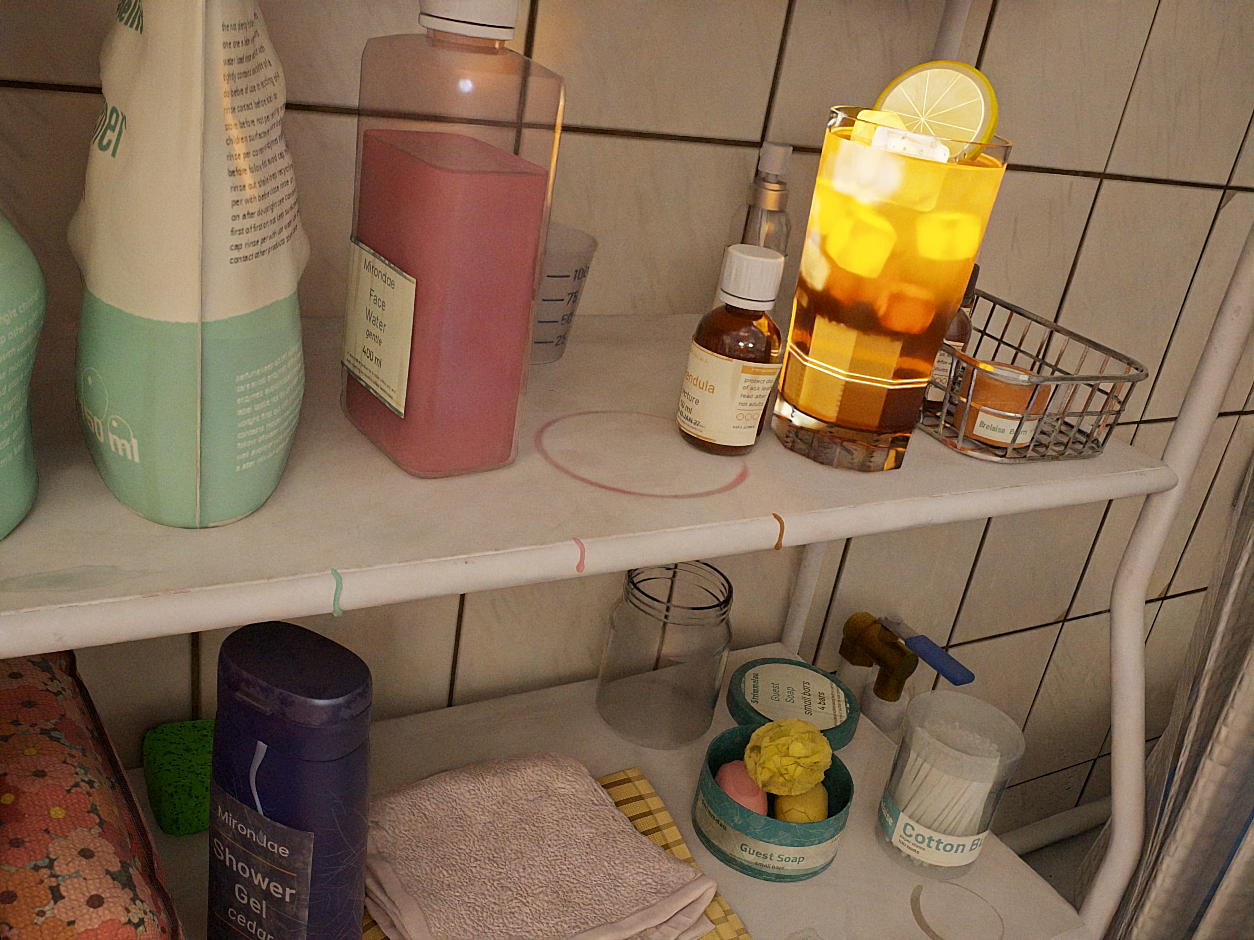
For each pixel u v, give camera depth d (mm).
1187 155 853
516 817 580
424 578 354
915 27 674
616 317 629
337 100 527
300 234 367
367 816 436
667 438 480
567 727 702
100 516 348
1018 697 1085
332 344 518
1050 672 1095
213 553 340
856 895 610
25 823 371
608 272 643
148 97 299
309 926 435
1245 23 820
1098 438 563
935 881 630
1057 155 783
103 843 377
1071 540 1009
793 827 593
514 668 741
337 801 414
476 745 673
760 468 467
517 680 748
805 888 609
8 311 304
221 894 452
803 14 631
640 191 630
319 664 412
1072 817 1197
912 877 630
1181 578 1144
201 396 328
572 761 625
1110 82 777
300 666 409
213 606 321
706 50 612
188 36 284
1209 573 1171
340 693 400
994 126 448
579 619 751
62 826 375
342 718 401
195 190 301
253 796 419
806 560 802
